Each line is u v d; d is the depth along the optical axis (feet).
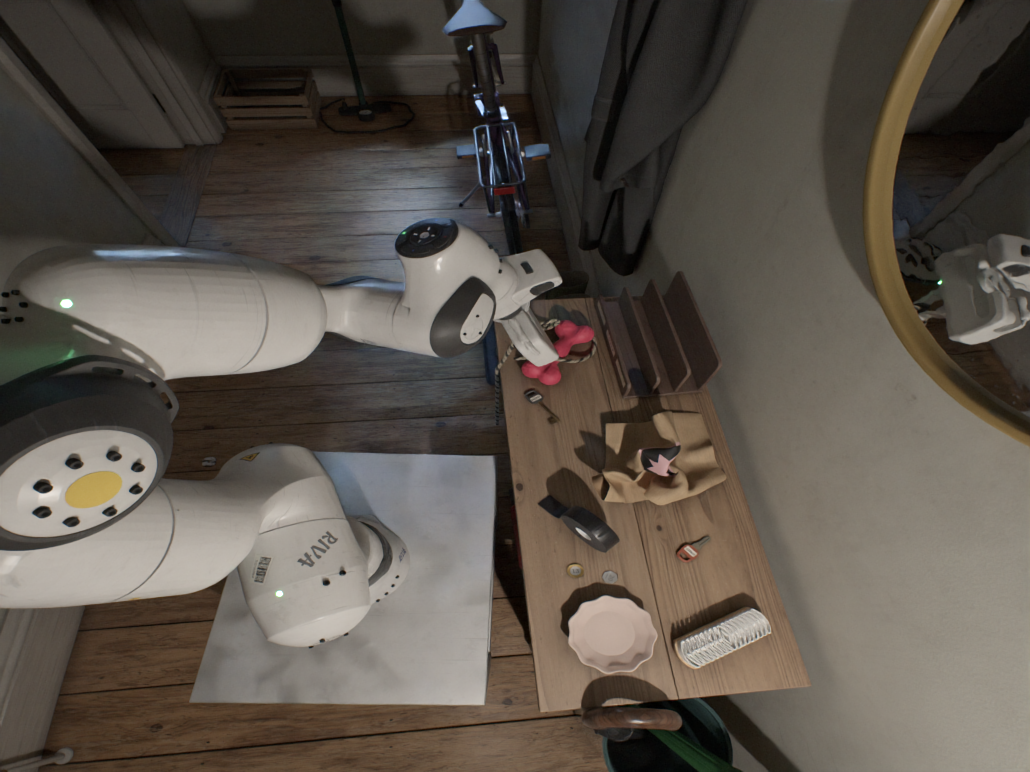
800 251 2.343
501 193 5.449
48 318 0.965
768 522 2.810
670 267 3.874
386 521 2.984
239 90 8.697
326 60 8.540
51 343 0.957
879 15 1.801
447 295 1.908
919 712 1.888
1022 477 1.454
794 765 2.752
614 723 2.114
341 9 7.399
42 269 0.972
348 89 9.001
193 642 4.583
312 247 7.160
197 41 7.974
